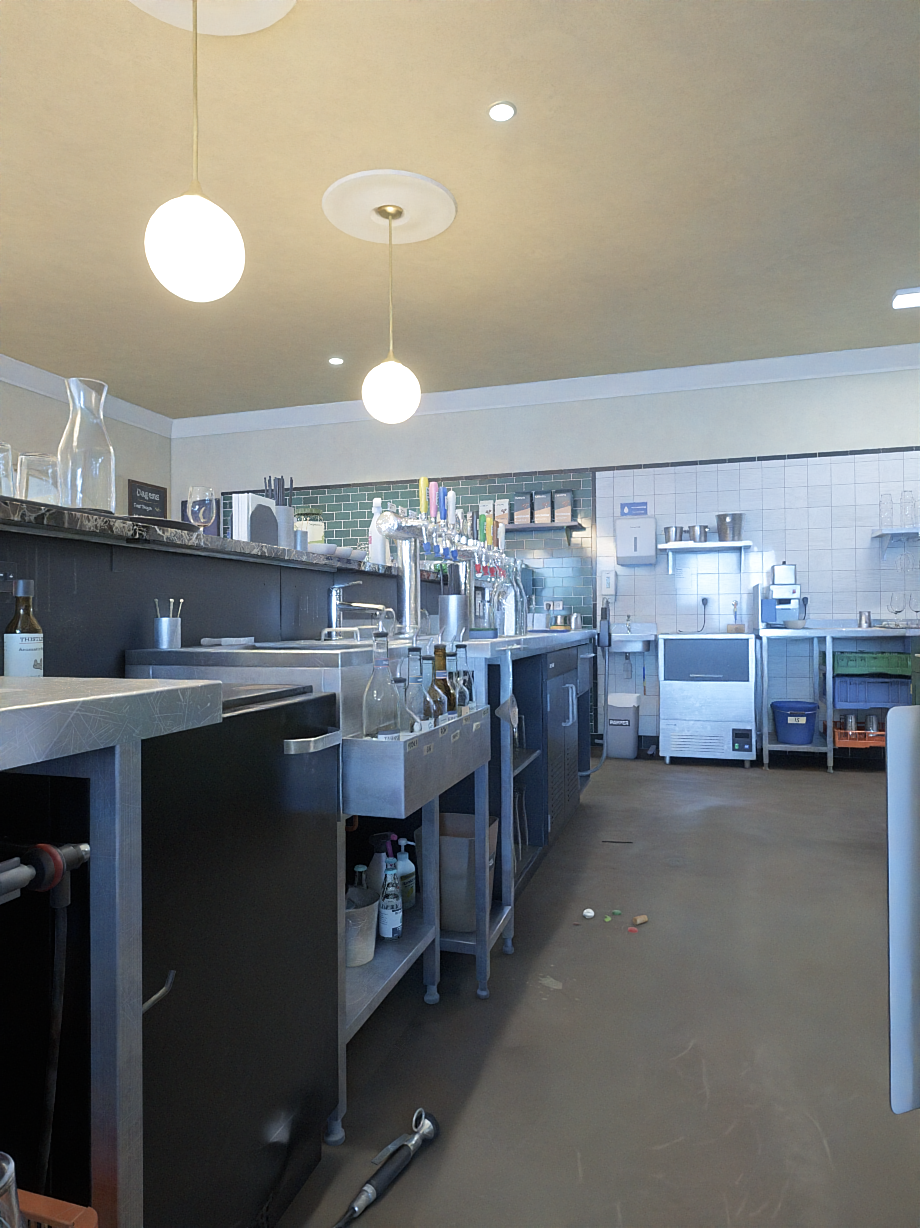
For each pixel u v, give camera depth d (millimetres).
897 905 1087
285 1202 1238
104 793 639
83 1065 822
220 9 2263
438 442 6232
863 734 5192
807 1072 1639
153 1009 915
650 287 4210
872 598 5264
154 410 6592
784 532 5436
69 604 1435
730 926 2417
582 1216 1248
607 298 4351
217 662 1491
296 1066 1236
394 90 2628
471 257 3846
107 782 638
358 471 6447
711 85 2615
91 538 1440
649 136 2889
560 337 4949
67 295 4259
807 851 3184
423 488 2524
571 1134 1447
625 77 2573
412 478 6299
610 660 5800
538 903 2624
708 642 5001
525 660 2826
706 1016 1872
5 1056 850
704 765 5054
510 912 2216
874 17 2322
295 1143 1230
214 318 4598
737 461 5530
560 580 5919
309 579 2323
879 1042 1752
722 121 2805
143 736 636
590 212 3428
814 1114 1500
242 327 4742
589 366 5522
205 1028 1010
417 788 1436
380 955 1771
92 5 2256
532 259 3872
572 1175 1341
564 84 2605
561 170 3105
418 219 3432
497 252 3796
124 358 5285
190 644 1776
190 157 3000
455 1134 1450
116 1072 634
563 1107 1528
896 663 4720
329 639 2168
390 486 6352
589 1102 1543
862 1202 1274
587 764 4028
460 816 2268
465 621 1995
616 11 2293
